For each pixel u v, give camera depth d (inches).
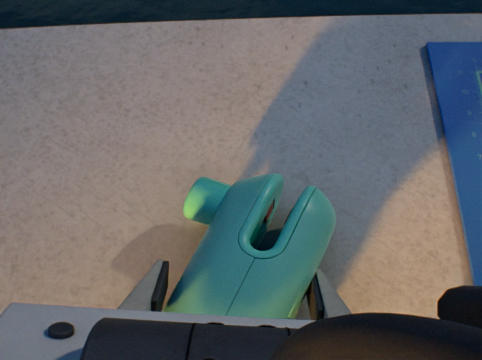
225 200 9.15
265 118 11.29
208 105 11.42
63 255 10.05
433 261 10.00
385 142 11.05
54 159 10.89
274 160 10.88
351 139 11.08
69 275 9.89
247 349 4.68
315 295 8.34
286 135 11.12
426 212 10.41
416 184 10.66
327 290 8.43
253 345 4.73
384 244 10.14
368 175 10.74
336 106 11.41
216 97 11.50
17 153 10.95
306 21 12.37
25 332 5.76
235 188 9.21
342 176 10.73
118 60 11.92
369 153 10.95
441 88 11.47
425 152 10.96
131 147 11.00
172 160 10.88
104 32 12.25
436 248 10.11
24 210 10.43
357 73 11.77
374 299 9.71
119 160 10.88
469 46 11.94
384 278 9.87
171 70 11.80
